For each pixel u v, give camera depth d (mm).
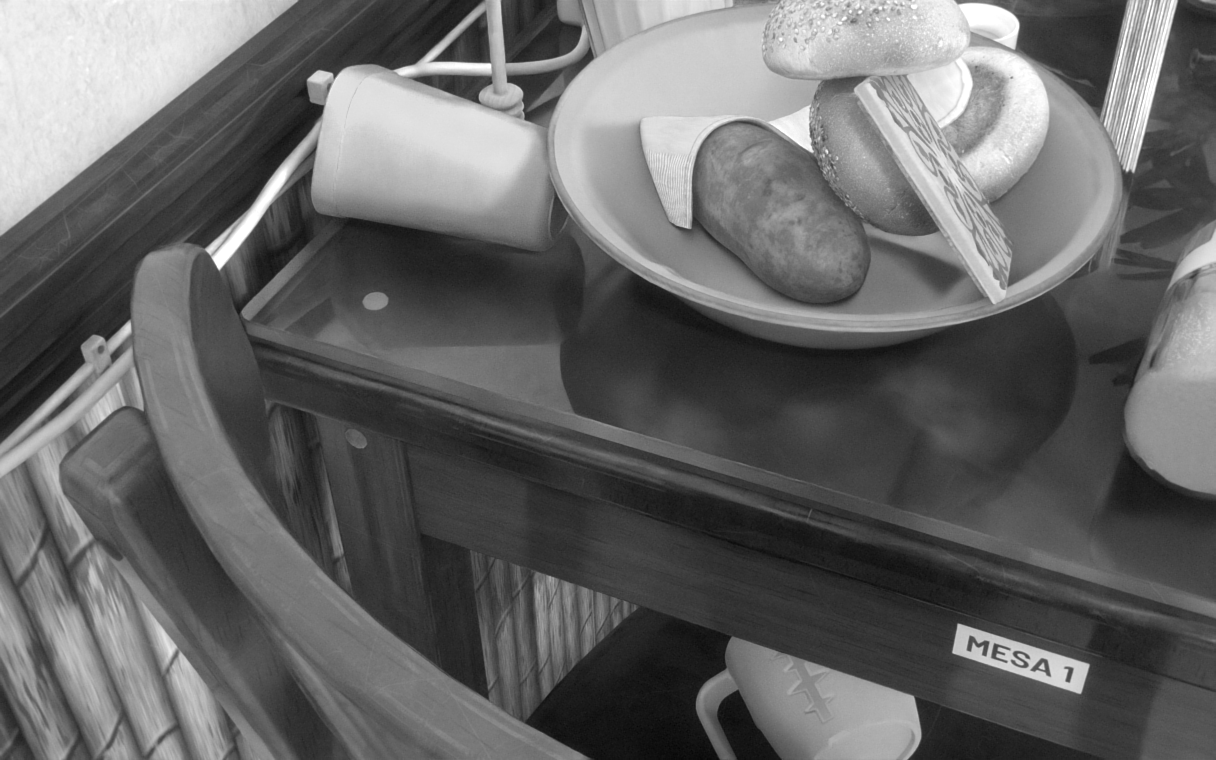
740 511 548
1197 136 718
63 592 610
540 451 574
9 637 587
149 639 676
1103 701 571
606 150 630
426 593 717
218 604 499
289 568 390
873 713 731
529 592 1120
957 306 533
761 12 683
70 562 610
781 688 749
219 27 615
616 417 579
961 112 619
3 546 570
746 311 527
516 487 640
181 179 583
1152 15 698
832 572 548
